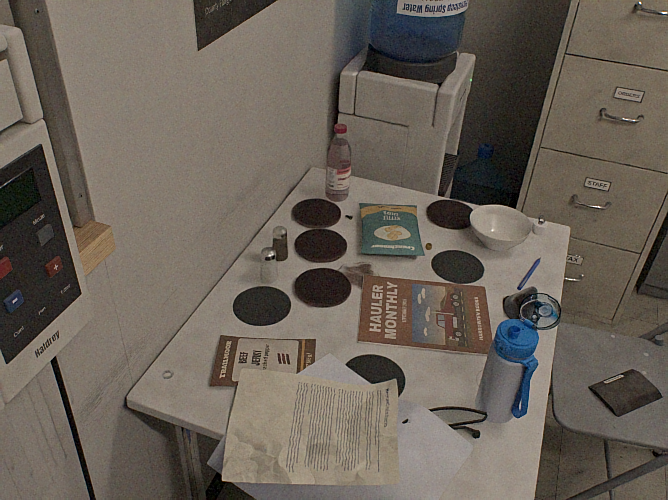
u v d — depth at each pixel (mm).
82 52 837
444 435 1071
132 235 1056
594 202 2159
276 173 1598
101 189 947
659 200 2076
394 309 1352
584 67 1925
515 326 1034
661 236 2412
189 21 1057
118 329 1088
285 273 1437
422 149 1815
